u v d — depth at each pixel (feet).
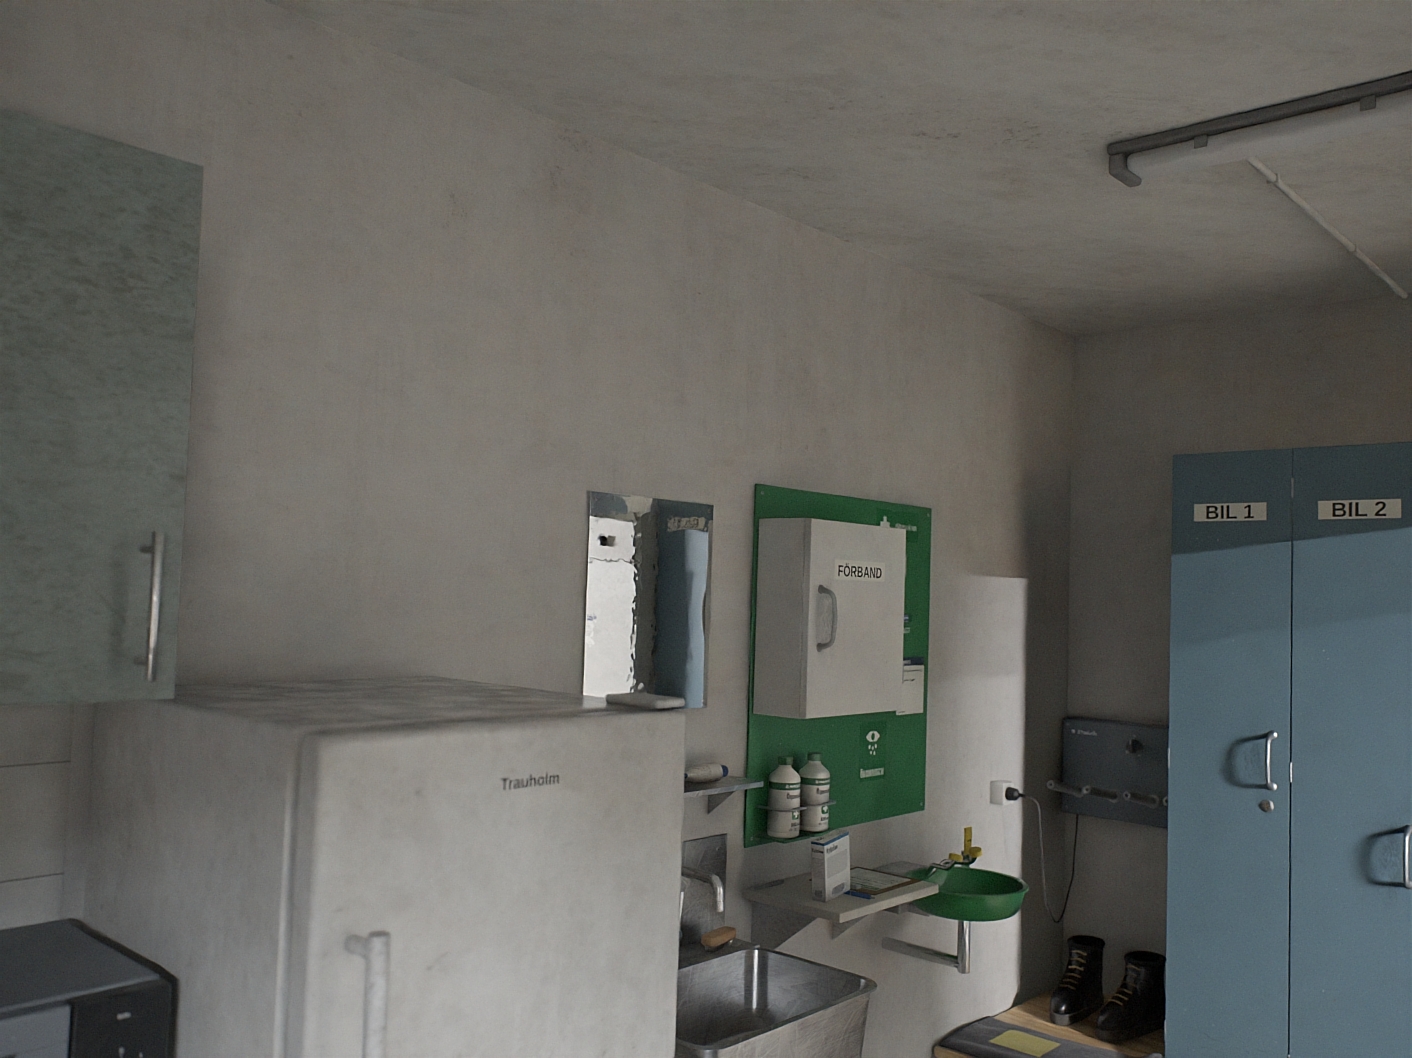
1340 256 9.657
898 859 10.175
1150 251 9.693
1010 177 8.116
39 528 4.184
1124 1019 10.774
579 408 7.525
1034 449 12.121
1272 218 8.781
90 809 5.227
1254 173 7.892
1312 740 9.468
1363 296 10.845
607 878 4.897
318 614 6.166
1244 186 8.139
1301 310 11.269
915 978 10.352
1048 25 5.970
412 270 6.614
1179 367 12.023
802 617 8.457
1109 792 11.719
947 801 10.782
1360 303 10.927
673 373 8.169
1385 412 10.732
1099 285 10.770
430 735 4.269
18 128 4.149
